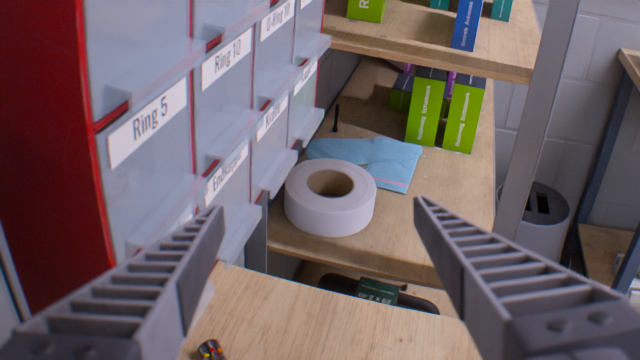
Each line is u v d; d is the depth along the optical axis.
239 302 0.609
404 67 1.486
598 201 2.065
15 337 0.082
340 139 1.121
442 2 0.863
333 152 1.066
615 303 0.106
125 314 0.105
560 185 2.062
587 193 1.988
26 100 0.181
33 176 0.195
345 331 0.597
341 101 1.290
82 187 0.191
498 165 2.069
